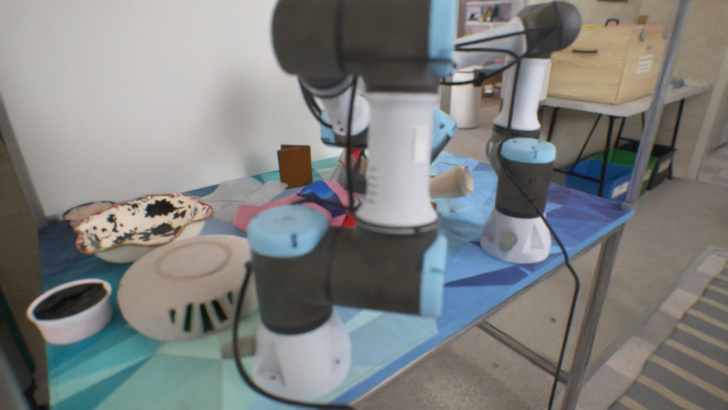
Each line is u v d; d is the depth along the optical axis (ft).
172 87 3.225
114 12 2.853
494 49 2.085
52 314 1.886
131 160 3.205
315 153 4.248
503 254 2.452
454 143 13.987
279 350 1.525
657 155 10.436
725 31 9.341
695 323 5.536
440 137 1.789
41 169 2.872
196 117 3.407
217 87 3.437
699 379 4.696
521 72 2.487
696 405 4.381
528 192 2.316
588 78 7.538
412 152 1.272
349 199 1.460
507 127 2.500
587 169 9.472
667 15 10.103
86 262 2.496
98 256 2.346
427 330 1.912
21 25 2.583
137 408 1.541
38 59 2.682
